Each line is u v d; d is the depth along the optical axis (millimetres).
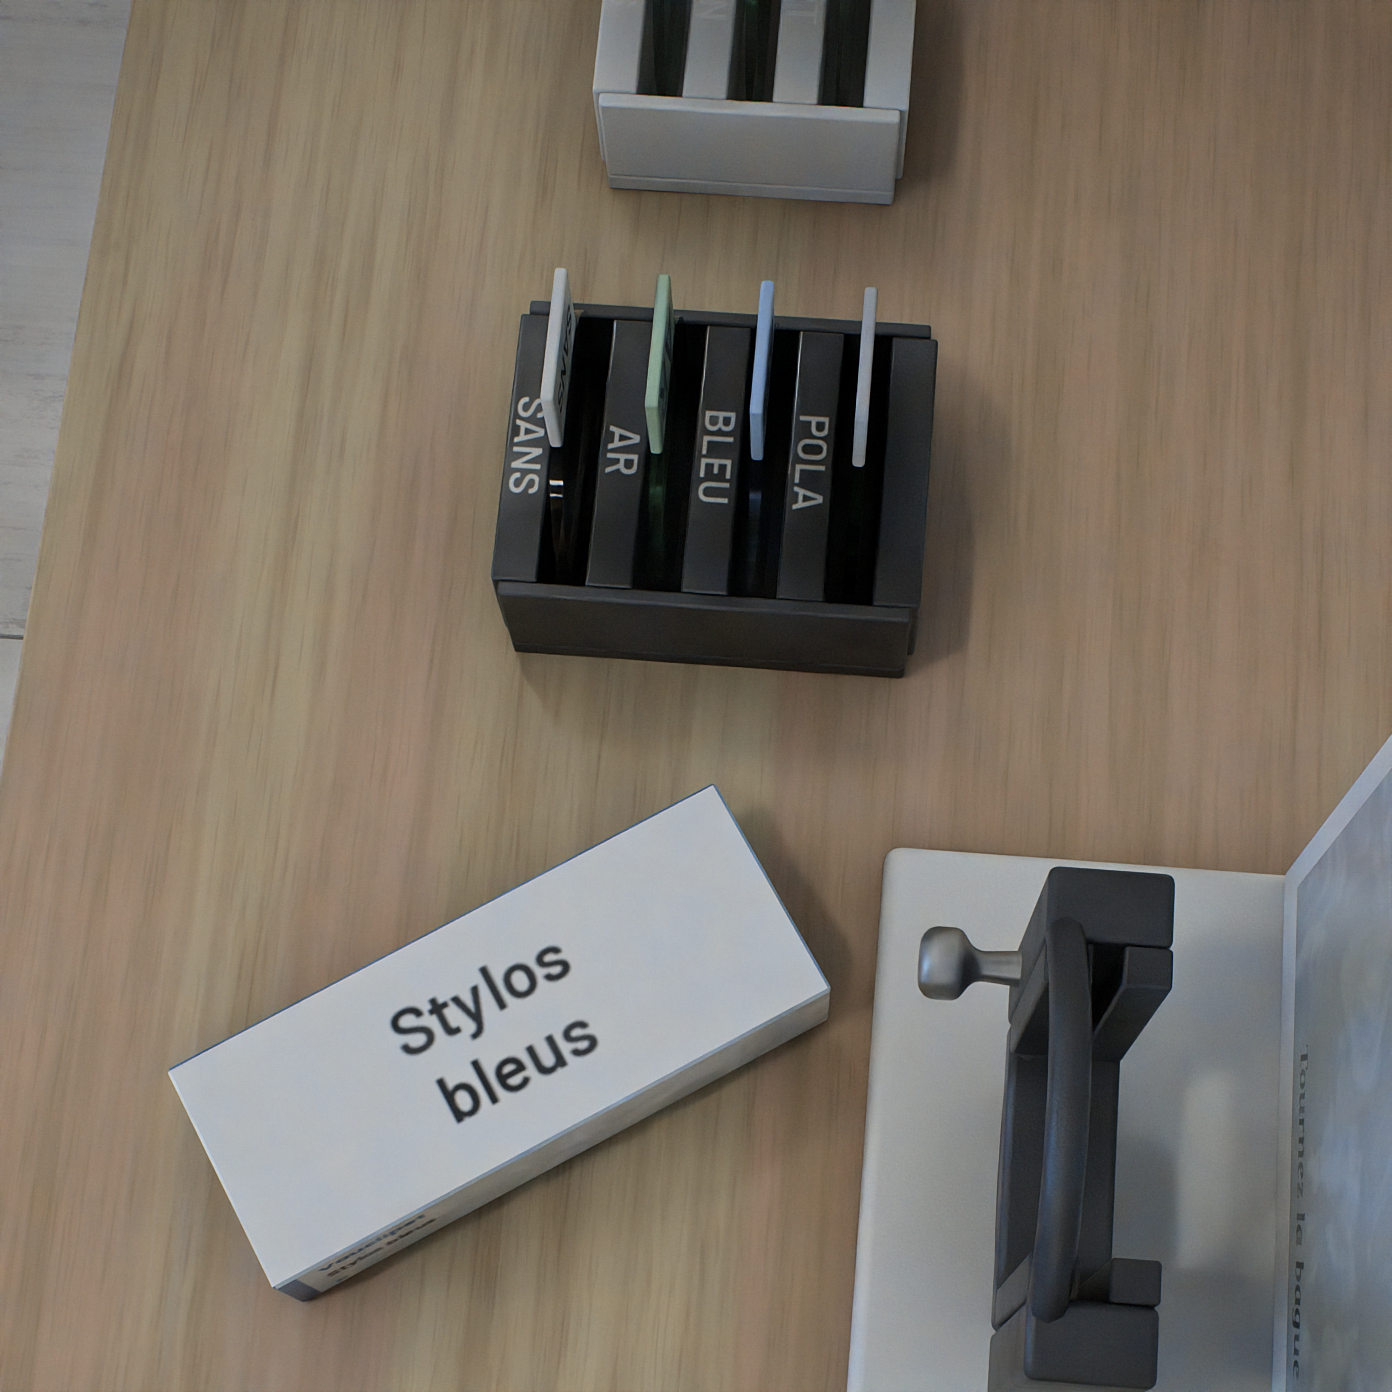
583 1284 520
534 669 557
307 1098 501
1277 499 563
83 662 560
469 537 566
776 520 559
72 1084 534
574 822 547
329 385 577
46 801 552
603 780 549
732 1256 521
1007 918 526
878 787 547
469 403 575
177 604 563
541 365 537
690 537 525
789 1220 522
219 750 554
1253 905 526
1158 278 579
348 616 561
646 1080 500
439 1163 497
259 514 569
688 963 506
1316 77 592
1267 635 555
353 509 568
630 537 526
